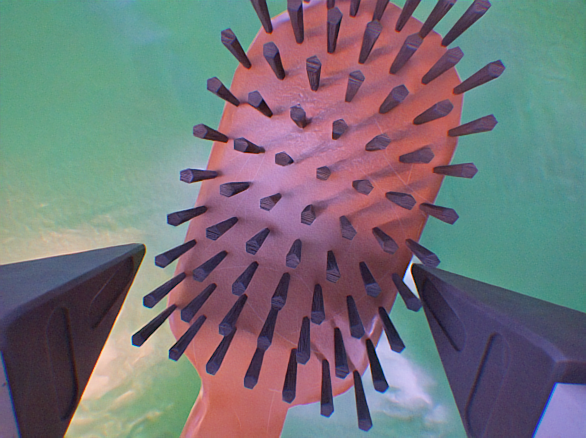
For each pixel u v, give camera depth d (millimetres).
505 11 208
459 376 83
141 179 204
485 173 209
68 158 203
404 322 208
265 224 113
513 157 210
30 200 203
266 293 116
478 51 208
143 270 206
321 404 94
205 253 116
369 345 110
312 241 113
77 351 74
